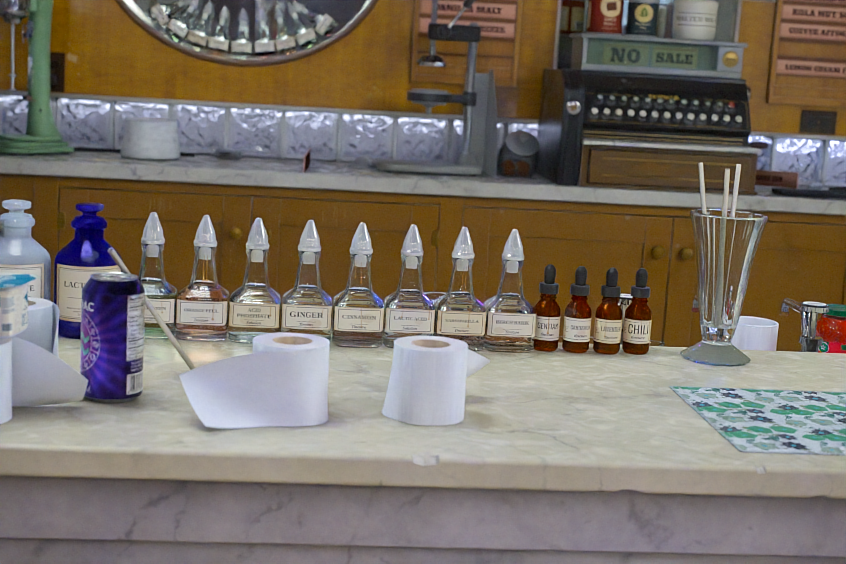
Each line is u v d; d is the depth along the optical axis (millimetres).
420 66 4030
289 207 3676
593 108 3780
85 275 1539
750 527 1250
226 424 1232
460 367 1288
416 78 4027
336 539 1215
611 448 1244
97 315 1277
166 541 1203
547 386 1465
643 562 1259
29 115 3781
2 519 1185
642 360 1623
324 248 3711
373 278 3737
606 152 3717
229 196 3656
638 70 3867
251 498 1202
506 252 1622
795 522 1253
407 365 1280
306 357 1252
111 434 1194
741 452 1256
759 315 3856
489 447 1224
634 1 3888
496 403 1381
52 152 3731
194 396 1247
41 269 1542
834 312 2105
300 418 1253
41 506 1186
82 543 1207
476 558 1243
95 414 1254
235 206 3662
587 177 3902
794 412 1412
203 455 1163
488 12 4015
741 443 1283
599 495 1231
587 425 1317
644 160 3729
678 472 1204
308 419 1256
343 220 3695
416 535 1222
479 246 3741
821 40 4116
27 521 1187
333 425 1265
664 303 3817
